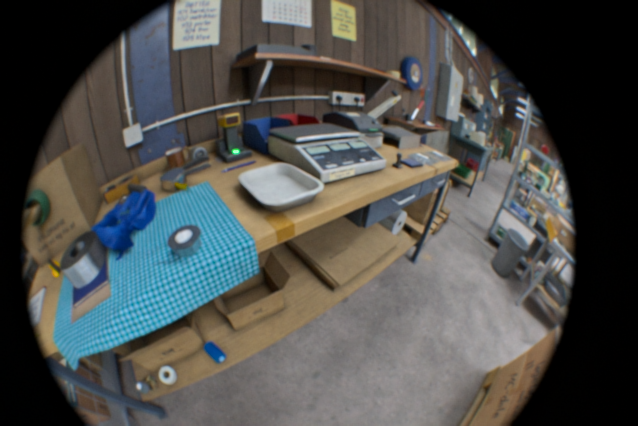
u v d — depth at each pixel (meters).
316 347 1.129
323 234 1.423
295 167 0.606
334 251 1.306
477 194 2.741
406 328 1.178
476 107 2.269
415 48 1.101
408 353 1.049
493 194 2.882
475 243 1.772
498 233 1.623
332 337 1.173
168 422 0.699
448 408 0.722
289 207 0.501
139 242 0.427
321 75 0.969
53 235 0.352
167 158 0.686
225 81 0.738
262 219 0.482
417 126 1.297
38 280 0.291
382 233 1.434
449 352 0.999
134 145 0.662
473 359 0.914
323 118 0.918
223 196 0.567
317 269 1.224
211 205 0.531
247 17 0.532
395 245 1.430
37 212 0.251
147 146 0.703
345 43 0.866
